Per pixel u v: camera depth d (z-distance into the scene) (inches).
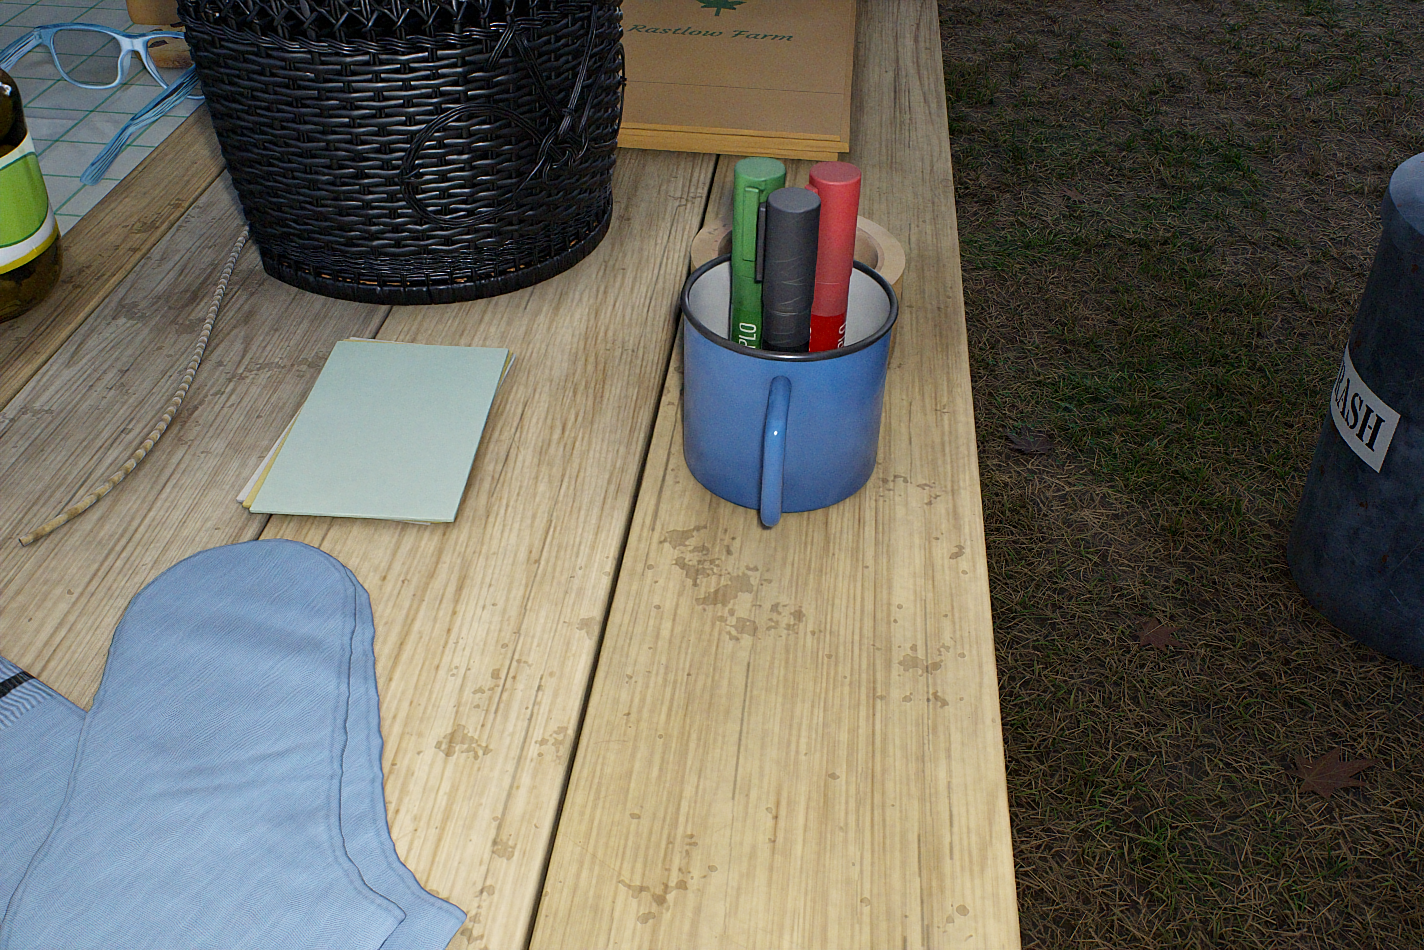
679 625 19.63
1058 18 128.34
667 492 22.13
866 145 33.37
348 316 26.37
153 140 32.70
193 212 29.78
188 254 28.25
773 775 17.44
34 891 15.49
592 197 27.84
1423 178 54.68
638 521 21.52
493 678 18.72
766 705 18.41
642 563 20.71
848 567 20.73
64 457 22.56
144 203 30.08
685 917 15.73
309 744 17.47
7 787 16.83
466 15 29.01
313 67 23.23
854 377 20.35
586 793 17.15
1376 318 56.28
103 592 19.95
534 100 24.96
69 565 20.41
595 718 18.17
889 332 20.74
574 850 16.45
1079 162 102.62
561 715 18.20
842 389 20.35
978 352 80.62
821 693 18.61
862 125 34.36
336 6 22.55
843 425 20.83
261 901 15.40
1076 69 117.88
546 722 18.09
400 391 23.92
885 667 19.04
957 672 18.99
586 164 27.00
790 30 37.75
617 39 27.27
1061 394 77.59
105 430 23.20
